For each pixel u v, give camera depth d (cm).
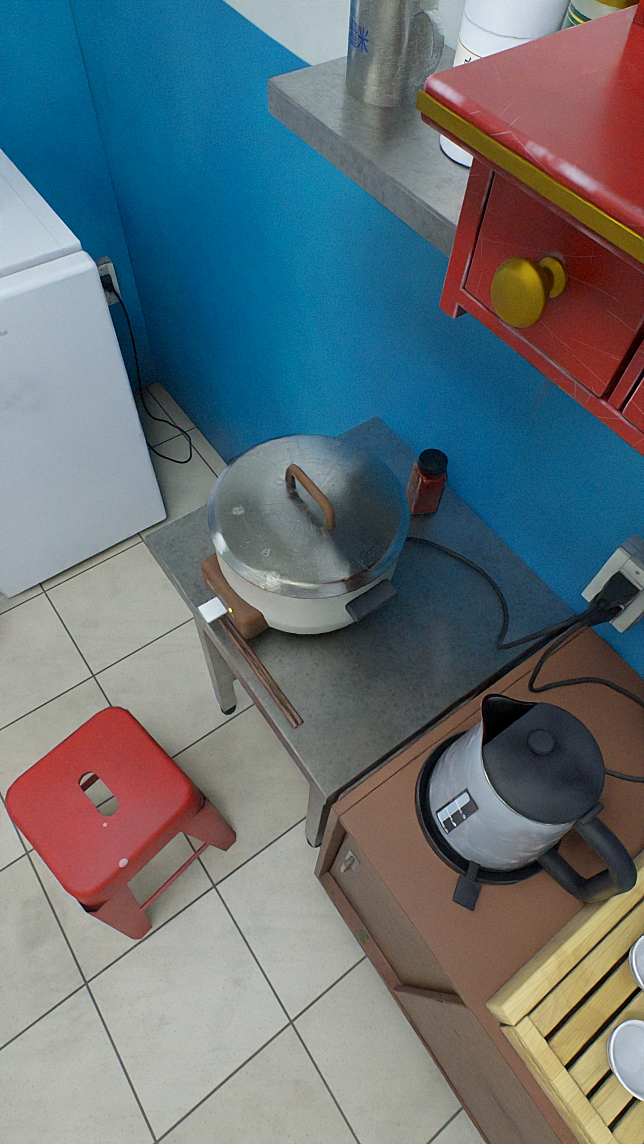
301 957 138.7
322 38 83.4
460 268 39.6
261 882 145.6
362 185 59.7
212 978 136.2
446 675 91.0
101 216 171.6
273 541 80.4
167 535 100.8
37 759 157.1
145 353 211.5
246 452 88.1
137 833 106.8
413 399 105.0
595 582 85.4
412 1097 127.9
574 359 35.7
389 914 102.1
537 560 99.1
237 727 163.1
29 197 128.6
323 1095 127.5
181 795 110.1
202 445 209.5
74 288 121.6
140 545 189.2
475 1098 106.3
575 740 64.2
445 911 76.0
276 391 147.2
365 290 101.3
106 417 148.2
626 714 89.3
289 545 80.2
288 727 86.2
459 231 38.2
